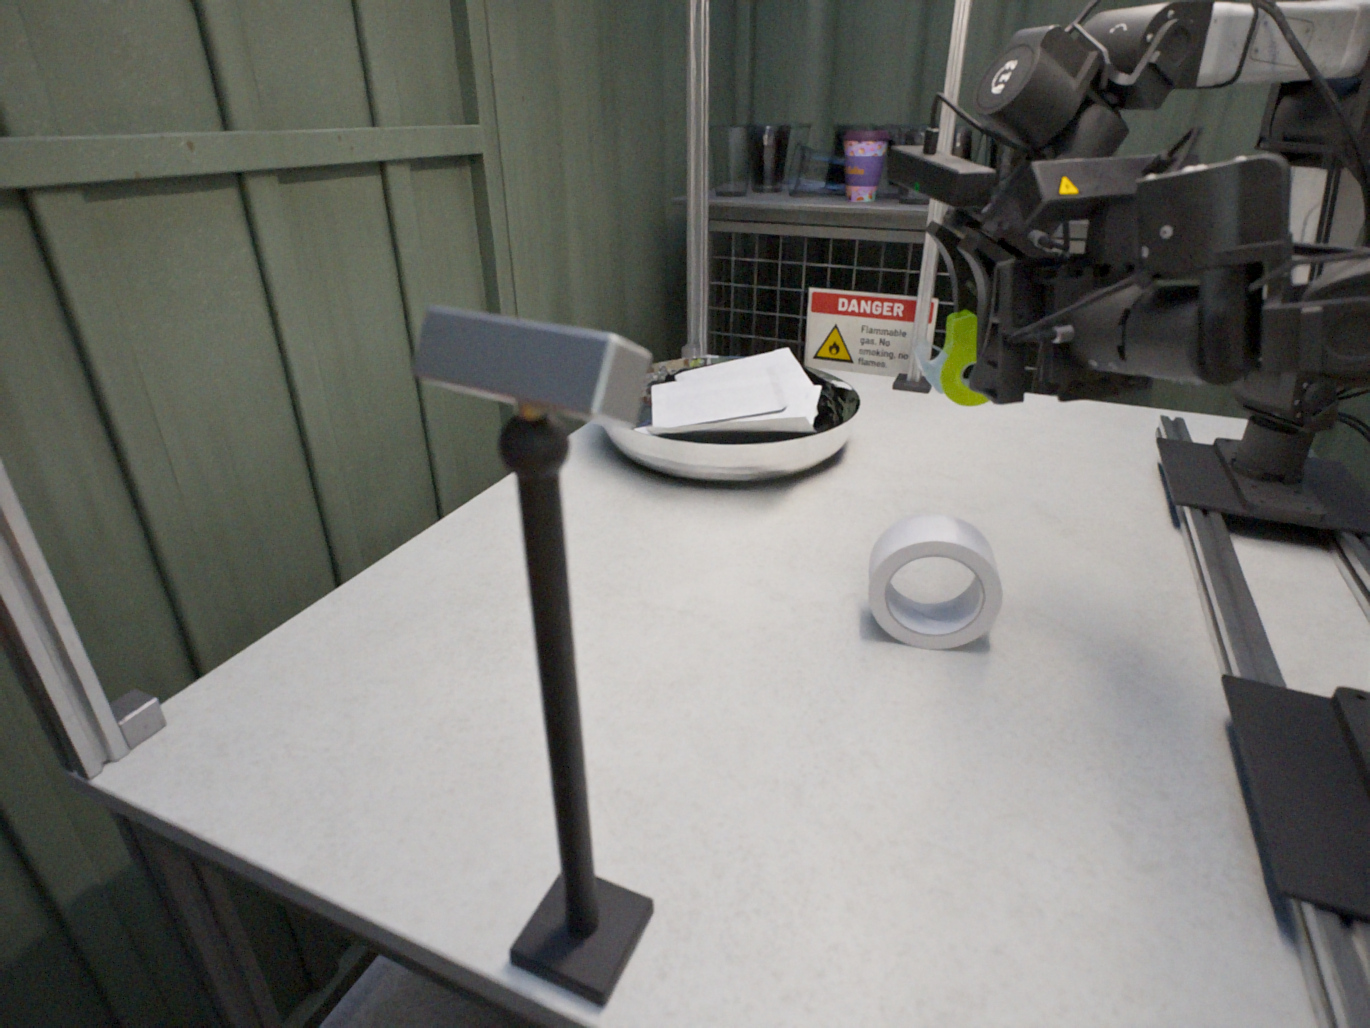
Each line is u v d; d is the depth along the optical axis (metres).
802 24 1.723
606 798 0.522
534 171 1.188
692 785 0.532
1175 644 0.670
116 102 0.657
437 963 0.433
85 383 0.675
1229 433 1.104
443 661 0.653
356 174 0.890
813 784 0.532
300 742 0.569
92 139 0.623
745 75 1.789
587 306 1.410
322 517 0.931
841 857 0.480
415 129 0.924
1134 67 0.574
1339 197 0.699
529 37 1.122
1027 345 1.752
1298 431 0.824
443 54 0.976
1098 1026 0.391
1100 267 0.532
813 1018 0.395
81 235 0.639
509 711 0.598
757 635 0.683
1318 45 0.625
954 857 0.480
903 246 1.836
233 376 0.799
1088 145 0.595
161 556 0.752
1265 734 0.523
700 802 0.519
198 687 0.624
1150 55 0.562
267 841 0.492
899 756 0.555
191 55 0.704
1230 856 0.480
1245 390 0.835
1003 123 0.583
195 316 0.751
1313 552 0.808
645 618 0.707
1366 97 0.641
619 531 0.853
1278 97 0.707
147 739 0.573
